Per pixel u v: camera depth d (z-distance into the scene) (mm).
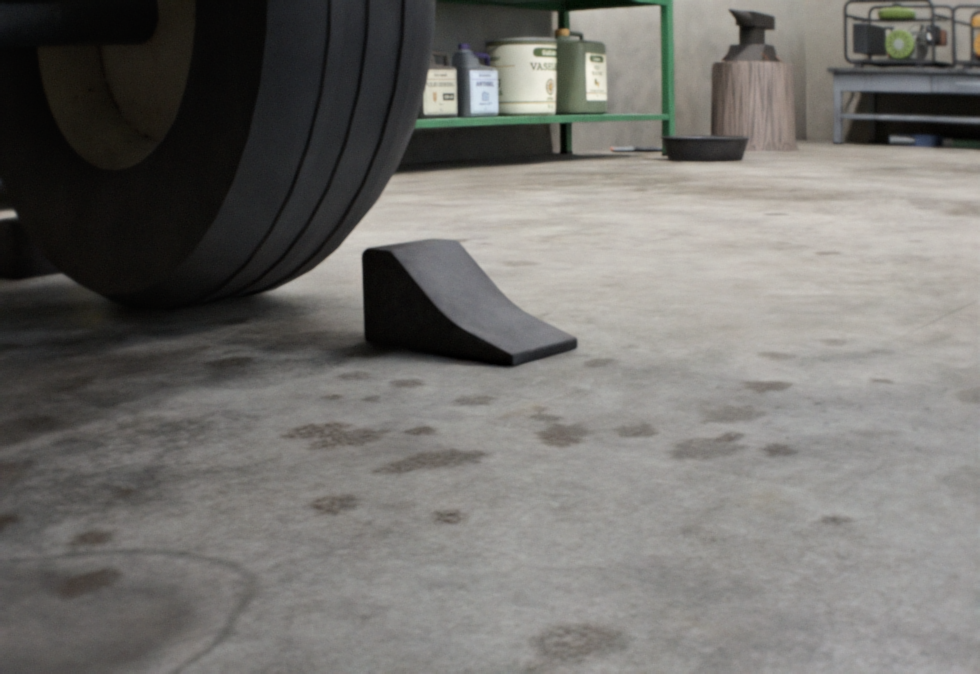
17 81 1468
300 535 643
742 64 5790
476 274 1175
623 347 1127
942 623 501
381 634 517
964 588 537
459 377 1017
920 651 475
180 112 1212
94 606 542
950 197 2934
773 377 990
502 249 1908
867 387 945
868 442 790
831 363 1037
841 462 748
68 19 1252
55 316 1372
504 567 593
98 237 1354
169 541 632
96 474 752
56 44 1279
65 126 1451
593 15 5852
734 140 4695
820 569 574
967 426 818
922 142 6823
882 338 1142
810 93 7807
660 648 496
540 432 839
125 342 1201
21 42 1235
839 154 5535
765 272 1605
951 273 1578
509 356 1053
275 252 1291
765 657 481
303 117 1148
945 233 2083
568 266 1694
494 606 546
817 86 7761
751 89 5795
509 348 1061
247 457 791
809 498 681
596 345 1139
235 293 1381
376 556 611
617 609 538
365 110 1202
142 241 1289
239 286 1357
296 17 1103
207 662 487
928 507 654
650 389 959
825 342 1129
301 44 1113
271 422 880
